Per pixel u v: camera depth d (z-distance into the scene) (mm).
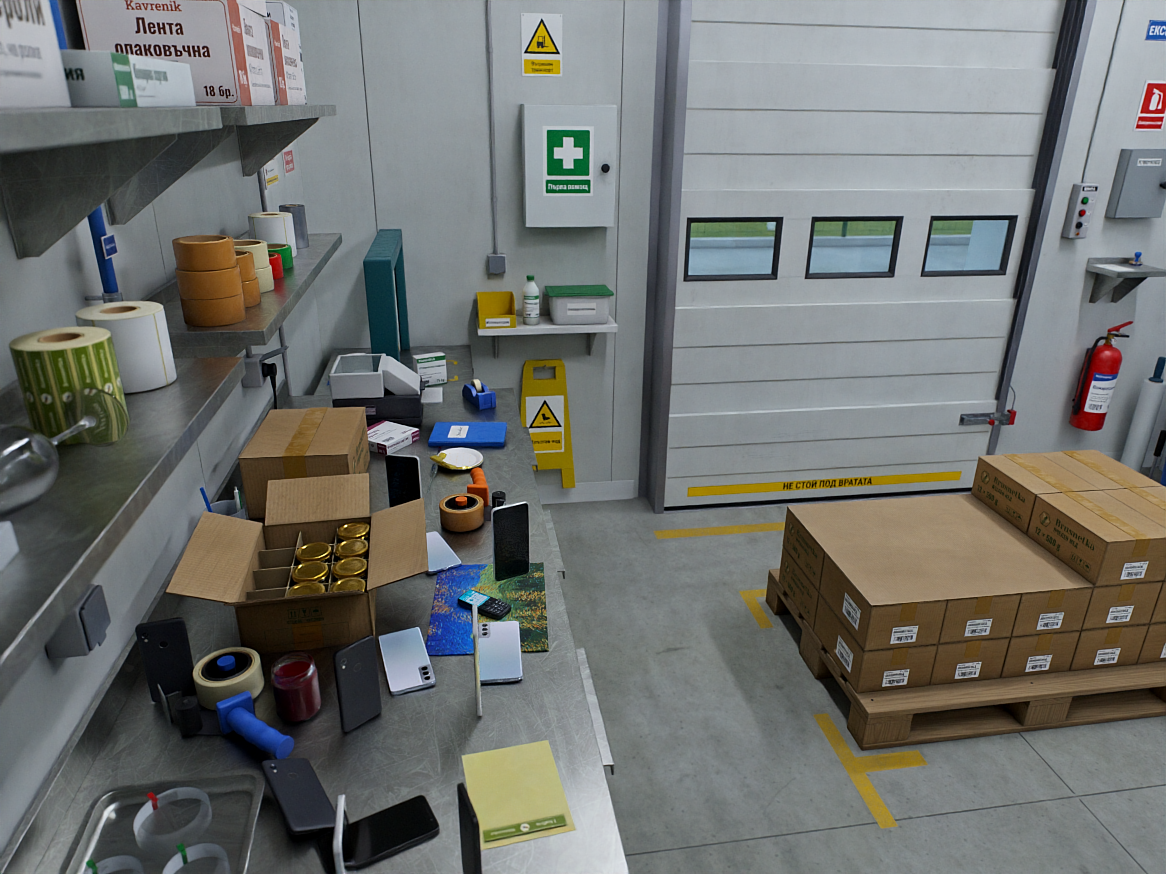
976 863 2058
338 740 1218
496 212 3319
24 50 708
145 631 1237
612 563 3381
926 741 2440
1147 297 3992
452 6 3028
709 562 3399
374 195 3240
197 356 1481
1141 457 4140
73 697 1162
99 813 1073
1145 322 4046
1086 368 3960
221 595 1366
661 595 3165
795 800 2237
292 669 1256
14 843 972
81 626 1088
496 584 1615
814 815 2191
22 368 897
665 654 2825
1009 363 3791
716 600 3138
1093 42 3467
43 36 745
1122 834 2147
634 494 3950
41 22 742
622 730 2479
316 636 1414
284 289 1711
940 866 2048
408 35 3041
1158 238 3877
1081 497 2631
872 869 2038
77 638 1092
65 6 1245
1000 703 2429
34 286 1112
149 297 1494
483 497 1916
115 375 954
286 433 1934
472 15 3050
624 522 3715
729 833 2133
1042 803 2239
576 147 3157
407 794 1125
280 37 1660
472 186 3283
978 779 2317
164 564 1536
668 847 2090
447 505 1819
